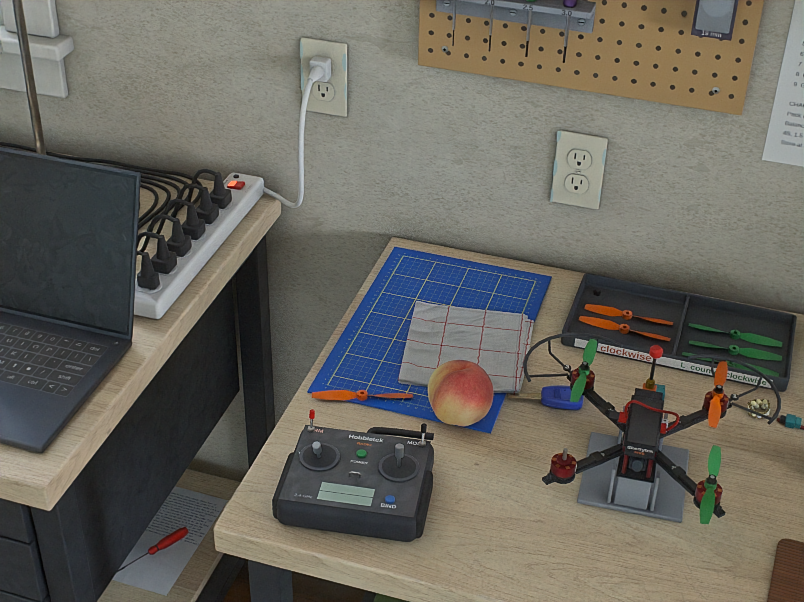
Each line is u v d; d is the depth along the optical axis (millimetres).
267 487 1409
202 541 2109
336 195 1867
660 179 1686
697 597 1288
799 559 1329
